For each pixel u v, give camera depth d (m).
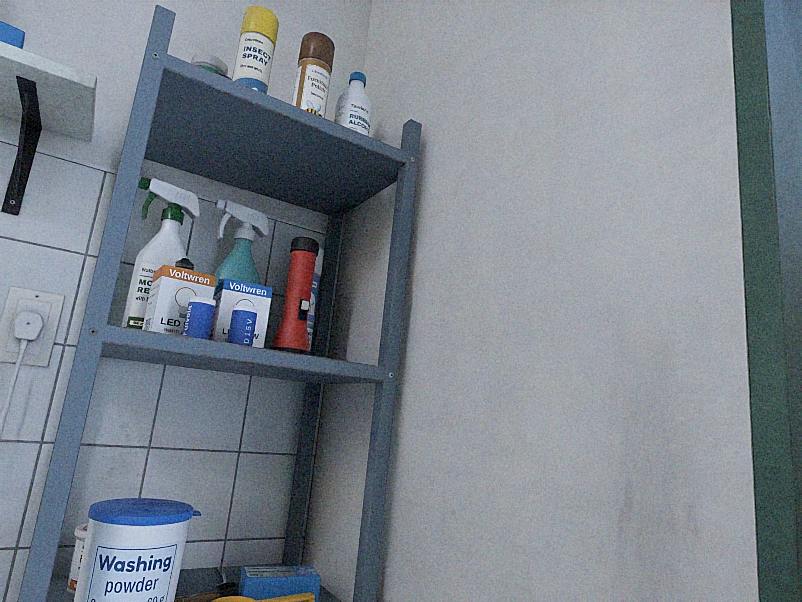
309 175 0.901
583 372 0.509
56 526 0.526
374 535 0.712
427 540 0.664
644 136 0.502
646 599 0.415
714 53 0.456
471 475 0.618
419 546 0.676
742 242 0.407
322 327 1.014
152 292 0.743
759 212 0.399
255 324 0.718
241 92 0.693
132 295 0.787
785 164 0.410
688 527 0.398
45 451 0.780
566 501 0.497
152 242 0.815
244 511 0.922
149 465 0.851
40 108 0.771
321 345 1.008
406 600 0.677
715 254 0.421
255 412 0.955
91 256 0.846
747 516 0.366
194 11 1.000
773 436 0.362
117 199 0.595
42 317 0.792
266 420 0.964
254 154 0.844
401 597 0.687
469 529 0.603
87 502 0.799
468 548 0.598
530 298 0.591
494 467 0.588
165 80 0.668
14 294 0.778
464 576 0.595
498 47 0.744
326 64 0.870
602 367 0.492
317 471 0.985
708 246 0.428
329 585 0.859
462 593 0.592
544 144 0.621
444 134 0.826
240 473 0.926
